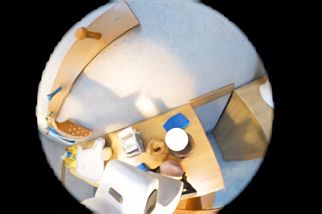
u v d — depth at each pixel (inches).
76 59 5.12
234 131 15.86
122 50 6.49
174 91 11.93
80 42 4.01
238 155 14.28
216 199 15.10
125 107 13.19
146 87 10.69
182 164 8.94
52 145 23.50
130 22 4.12
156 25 5.01
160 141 11.17
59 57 4.13
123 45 6.12
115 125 17.38
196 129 10.82
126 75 8.82
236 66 8.50
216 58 7.85
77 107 11.02
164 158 9.73
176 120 12.03
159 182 4.81
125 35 5.38
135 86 10.28
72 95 8.92
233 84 11.12
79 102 10.32
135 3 2.87
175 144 4.94
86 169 14.03
